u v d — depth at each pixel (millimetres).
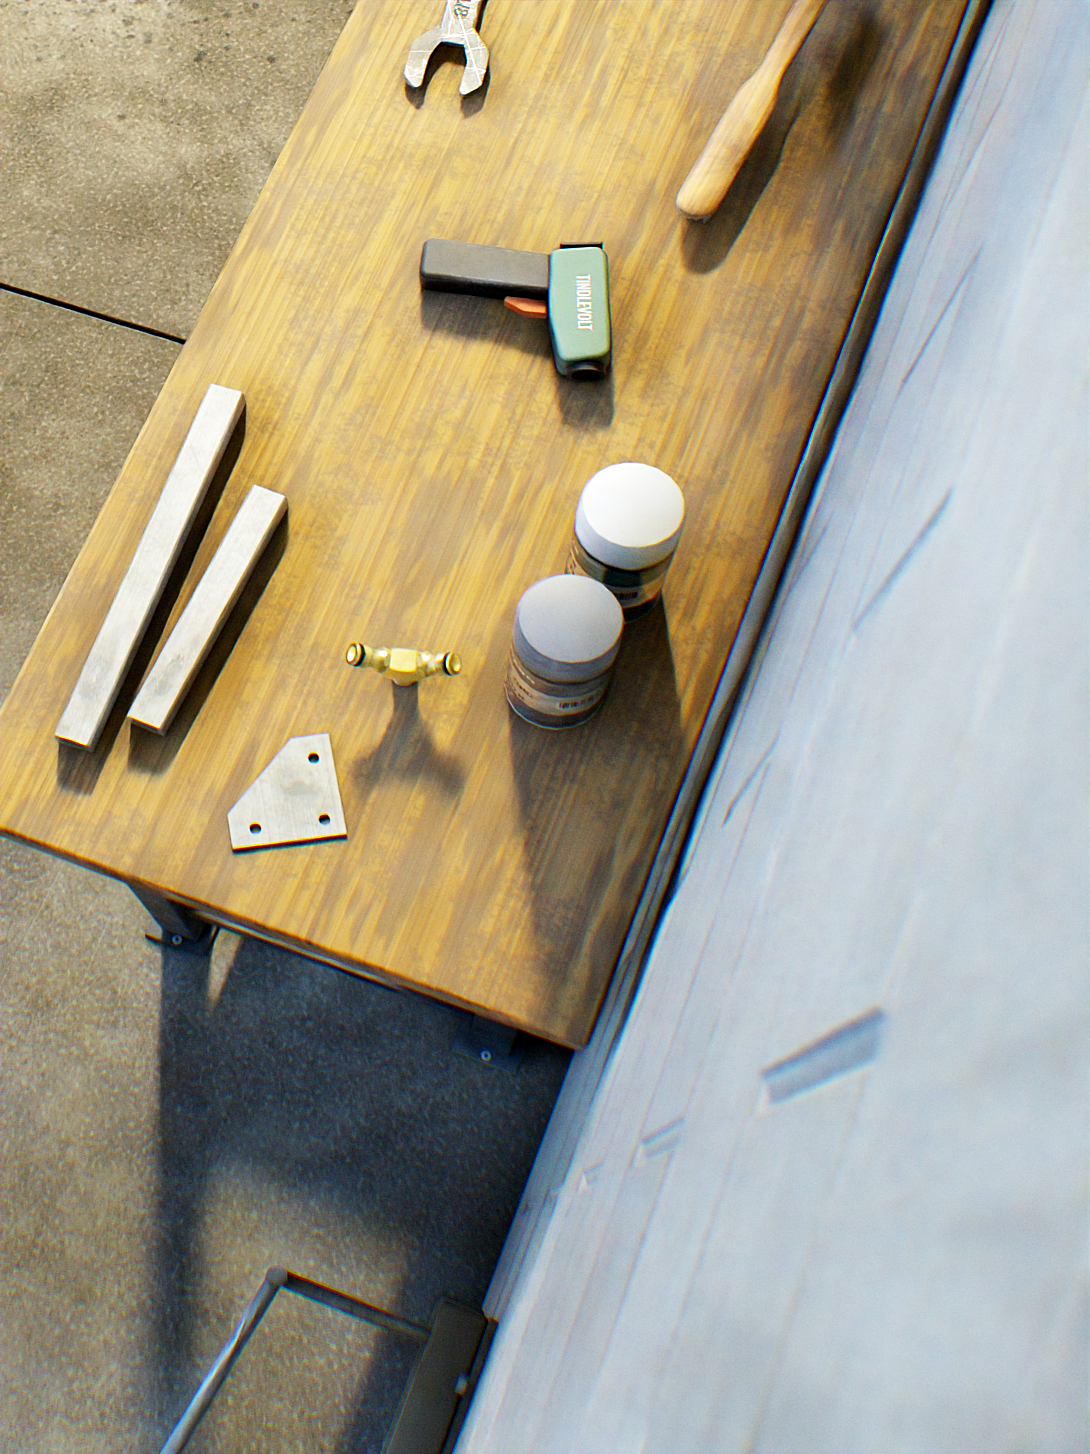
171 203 2843
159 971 2407
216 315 1785
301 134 1856
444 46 1884
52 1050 2379
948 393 867
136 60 2947
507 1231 2262
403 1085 2333
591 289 1726
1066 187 720
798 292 1752
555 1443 853
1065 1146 287
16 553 2641
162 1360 2234
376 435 1726
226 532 1699
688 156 1816
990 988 369
